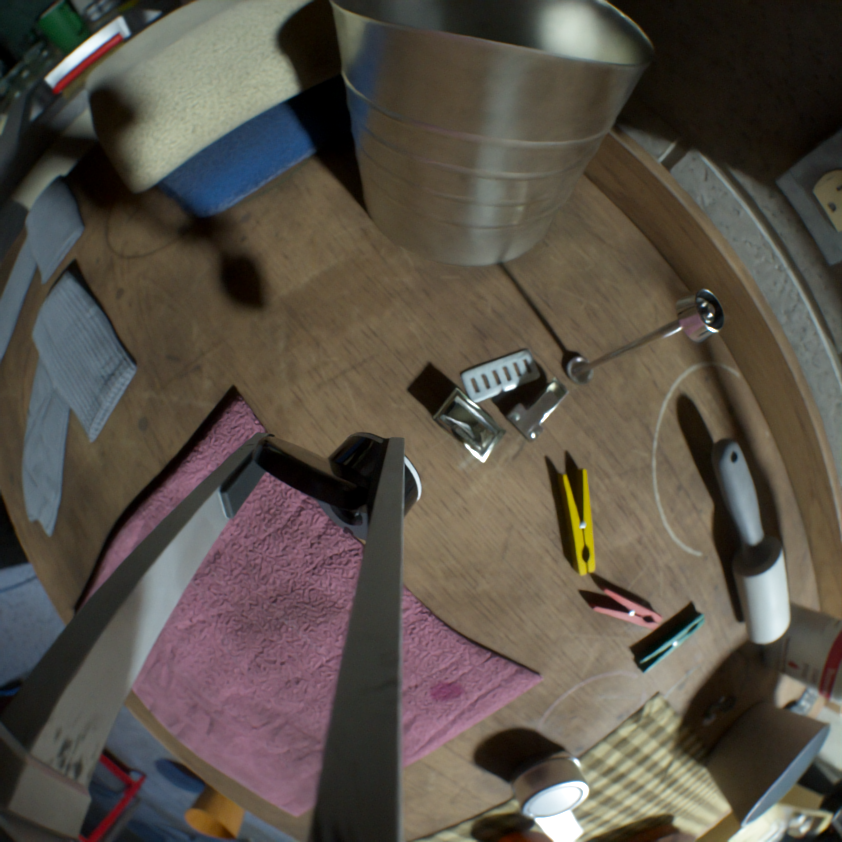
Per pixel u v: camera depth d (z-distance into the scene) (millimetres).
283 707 212
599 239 243
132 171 135
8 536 371
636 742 216
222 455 221
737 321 213
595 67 72
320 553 219
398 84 99
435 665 216
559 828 194
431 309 236
